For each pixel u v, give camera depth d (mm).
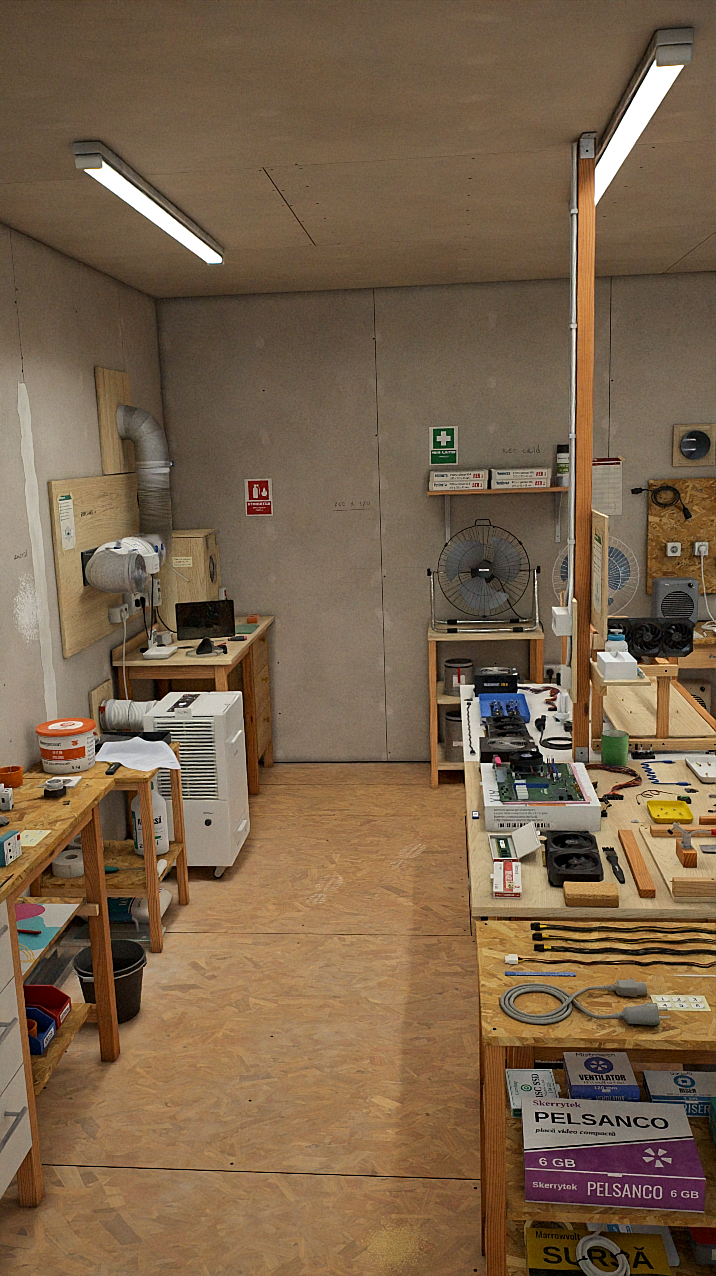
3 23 1886
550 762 3082
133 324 4974
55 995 2950
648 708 3463
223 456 5488
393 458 5408
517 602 5496
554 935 2038
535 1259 1963
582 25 1988
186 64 2118
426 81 2267
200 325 5366
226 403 5432
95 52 2038
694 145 2847
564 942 2023
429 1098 2790
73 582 4074
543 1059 2575
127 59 2080
